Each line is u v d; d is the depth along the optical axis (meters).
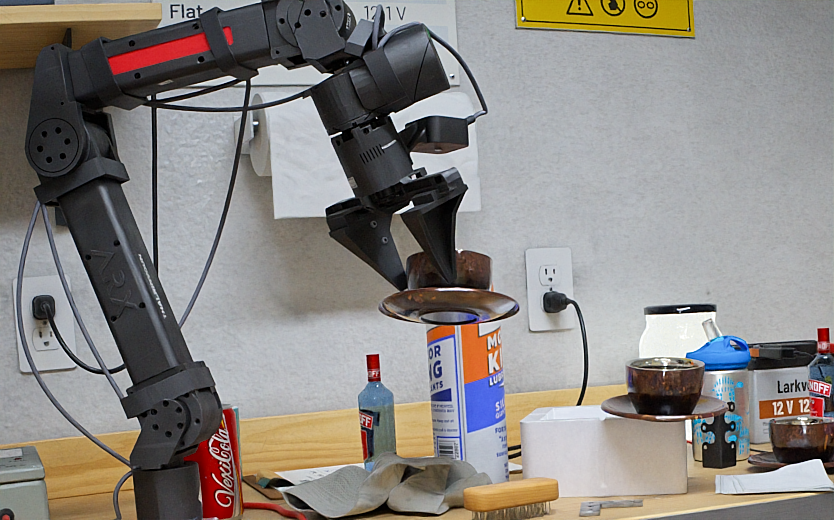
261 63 1.049
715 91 1.831
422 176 1.069
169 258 1.541
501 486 1.148
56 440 1.495
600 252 1.789
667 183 1.819
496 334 1.348
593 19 1.729
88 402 1.525
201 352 1.575
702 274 1.864
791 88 1.887
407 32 1.015
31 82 1.438
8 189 1.447
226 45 1.018
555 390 1.768
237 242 1.574
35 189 1.045
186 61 1.026
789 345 1.623
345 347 1.653
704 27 1.809
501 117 1.698
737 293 1.894
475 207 1.562
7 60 1.371
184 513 1.101
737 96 1.848
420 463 1.208
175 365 1.076
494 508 1.133
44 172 1.035
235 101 1.546
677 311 1.680
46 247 1.476
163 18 1.488
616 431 1.257
